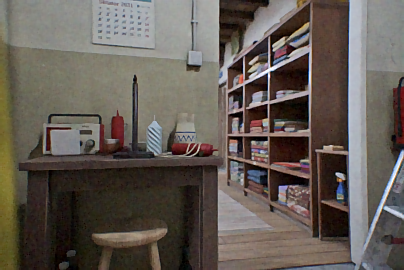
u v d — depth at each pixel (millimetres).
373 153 1832
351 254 1956
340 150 2236
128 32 1492
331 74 2465
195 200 1484
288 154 3229
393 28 1878
